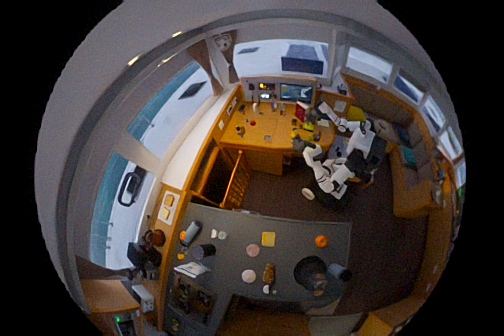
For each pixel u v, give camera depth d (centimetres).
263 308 128.8
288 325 87.8
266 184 204.2
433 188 50.4
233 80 149.8
